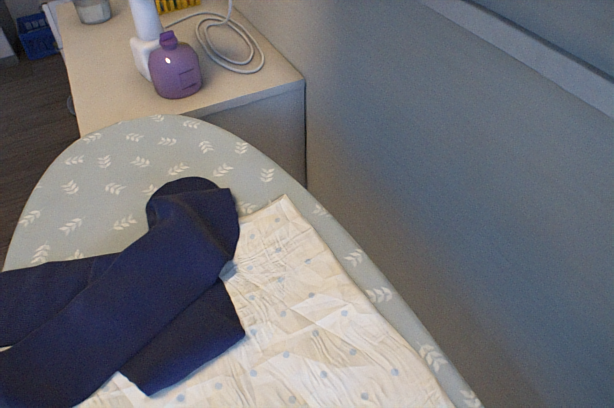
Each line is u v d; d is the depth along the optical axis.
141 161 0.561
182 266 0.428
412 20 0.468
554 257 0.397
